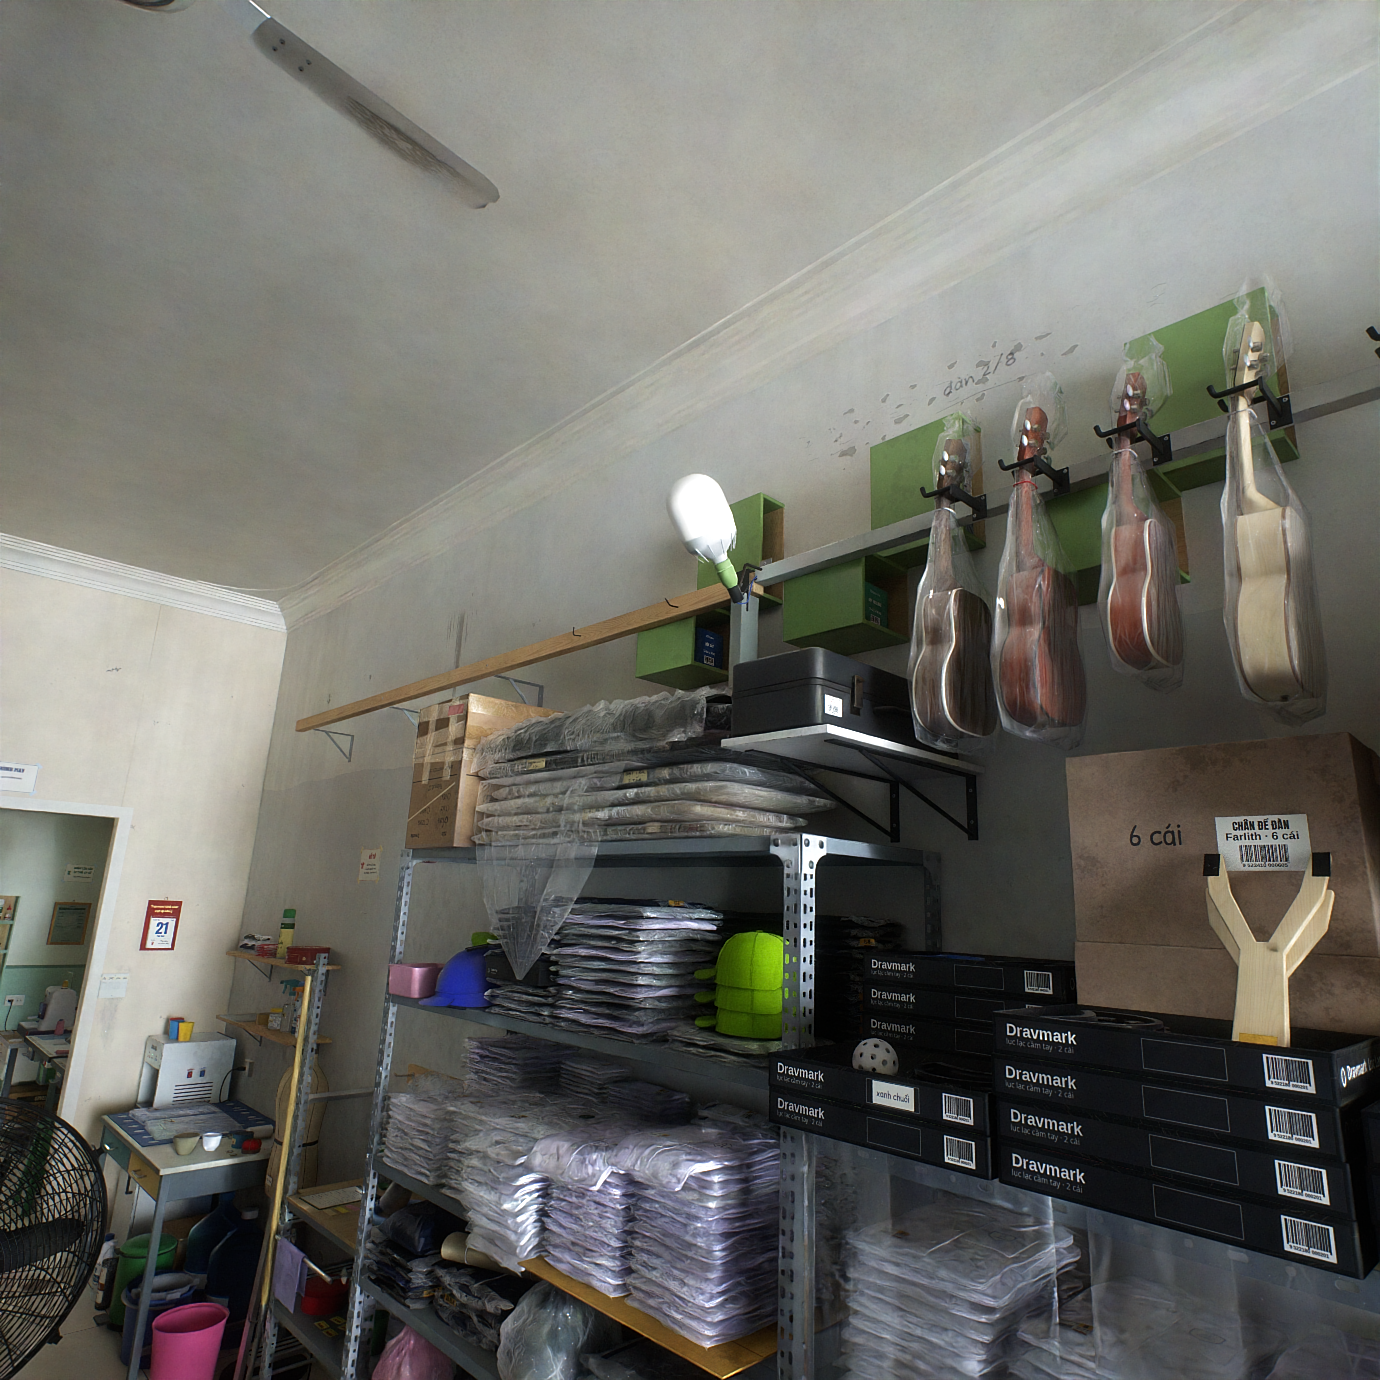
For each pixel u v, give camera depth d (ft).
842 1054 5.062
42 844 23.614
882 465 7.166
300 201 7.421
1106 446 6.174
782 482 8.471
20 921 23.053
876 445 7.254
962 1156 3.795
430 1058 11.034
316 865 14.835
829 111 6.387
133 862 15.810
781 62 6.033
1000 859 6.144
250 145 6.883
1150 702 5.625
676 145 6.725
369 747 14.214
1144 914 4.253
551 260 7.985
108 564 15.887
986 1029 4.701
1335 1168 2.894
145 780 16.128
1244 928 3.764
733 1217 5.246
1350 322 5.225
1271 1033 3.441
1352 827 3.740
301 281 8.394
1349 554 5.000
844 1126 4.238
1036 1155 3.581
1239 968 3.670
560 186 7.155
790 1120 4.467
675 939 6.434
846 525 7.775
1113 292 6.364
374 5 5.759
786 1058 4.565
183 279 8.434
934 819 6.578
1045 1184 3.535
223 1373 11.173
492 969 7.493
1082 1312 4.022
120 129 6.785
